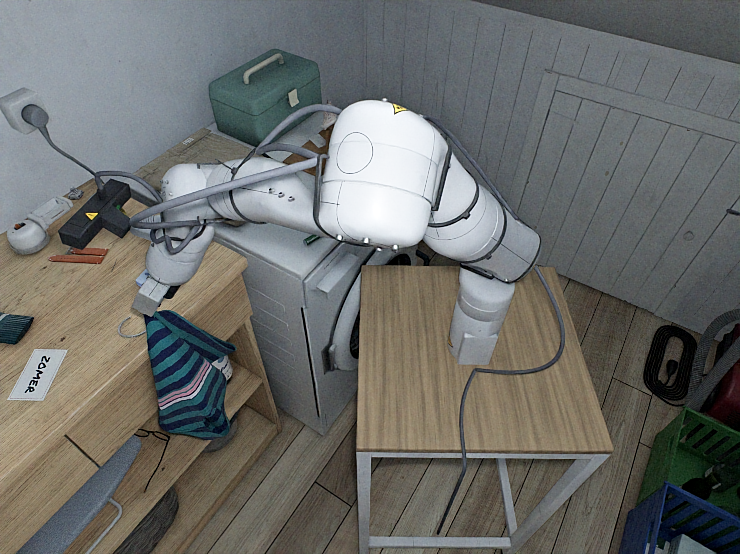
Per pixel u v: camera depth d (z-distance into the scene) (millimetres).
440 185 417
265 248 1108
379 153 363
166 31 1229
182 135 1406
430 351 983
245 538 1489
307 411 1610
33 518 847
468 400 914
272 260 1087
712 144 1539
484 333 885
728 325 1929
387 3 1835
